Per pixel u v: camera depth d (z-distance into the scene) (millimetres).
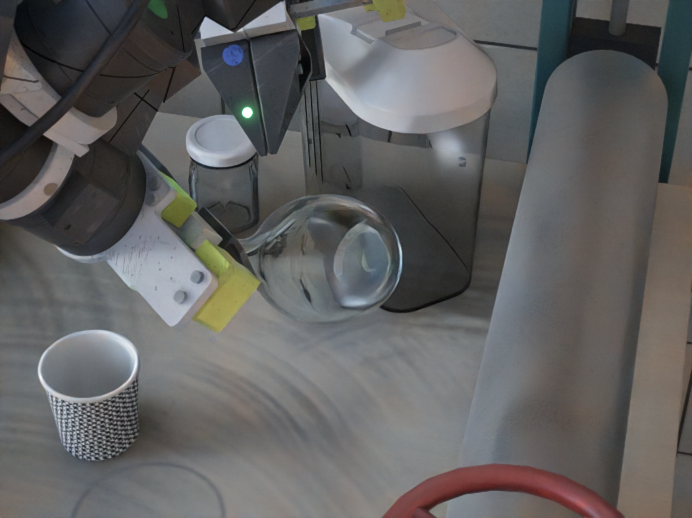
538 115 1188
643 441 977
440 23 978
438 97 942
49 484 949
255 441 976
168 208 671
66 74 585
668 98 1152
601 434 837
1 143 602
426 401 1002
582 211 961
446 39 956
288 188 1168
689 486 1578
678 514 1609
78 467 959
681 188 1170
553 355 865
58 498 940
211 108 1396
